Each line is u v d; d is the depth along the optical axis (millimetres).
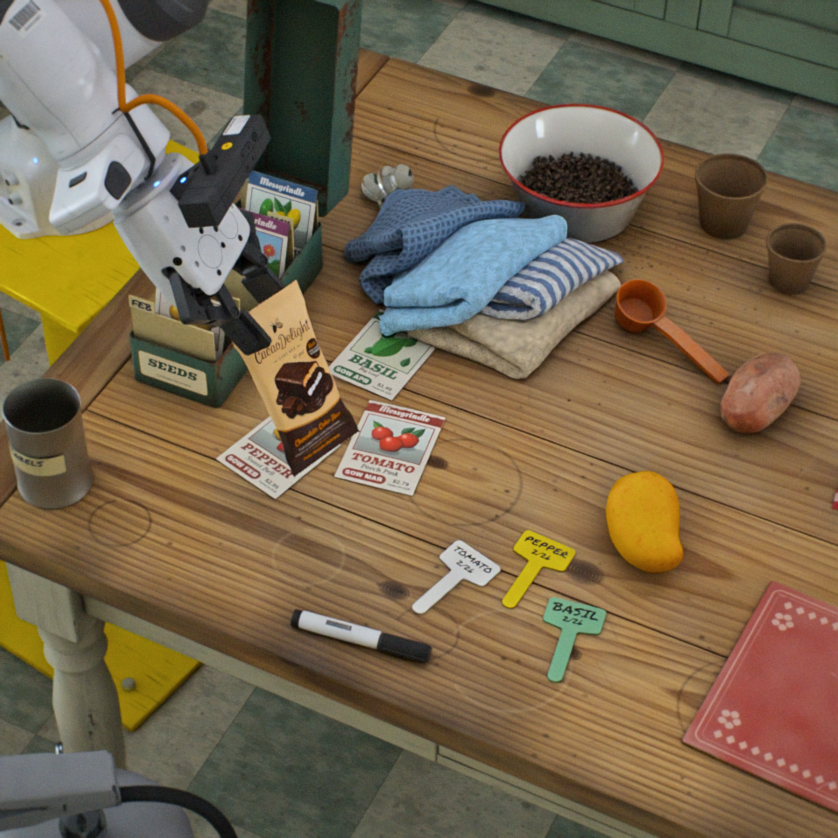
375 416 2023
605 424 2022
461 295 2033
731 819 1688
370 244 2143
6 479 1959
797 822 1687
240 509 1934
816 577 1880
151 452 1987
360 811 2561
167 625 1862
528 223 2141
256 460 1977
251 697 2687
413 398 2045
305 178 2199
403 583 1869
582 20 3747
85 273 2358
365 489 1954
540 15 3786
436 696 1777
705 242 2227
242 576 1873
